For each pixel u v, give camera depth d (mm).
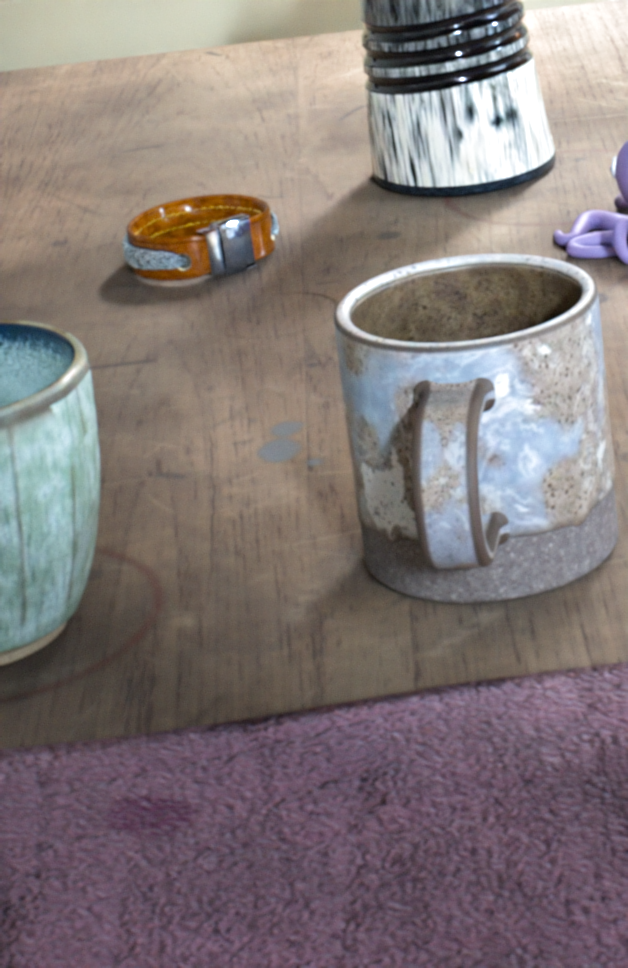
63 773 696
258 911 626
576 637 754
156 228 1136
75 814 675
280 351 1003
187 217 1144
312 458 899
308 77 1401
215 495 877
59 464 755
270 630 777
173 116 1350
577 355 774
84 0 1555
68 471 758
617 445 885
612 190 1158
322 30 1574
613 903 615
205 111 1354
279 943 612
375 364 767
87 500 773
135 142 1309
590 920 609
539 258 823
